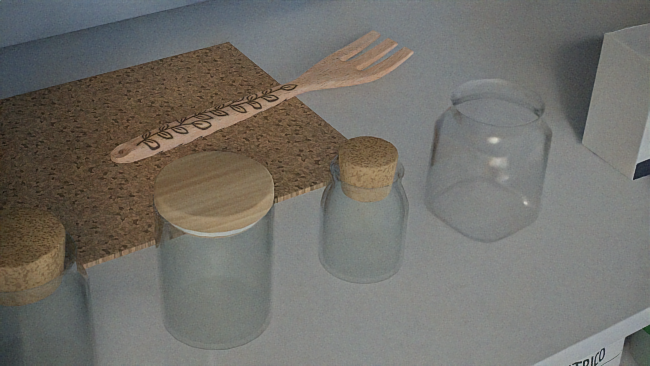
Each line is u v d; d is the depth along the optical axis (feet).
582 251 2.403
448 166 2.674
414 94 2.975
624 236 2.457
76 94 2.870
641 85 2.536
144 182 2.536
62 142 2.668
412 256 2.362
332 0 3.476
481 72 3.101
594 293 2.281
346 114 2.868
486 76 3.082
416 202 2.537
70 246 2.319
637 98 2.560
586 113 2.926
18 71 2.991
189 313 2.174
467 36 3.295
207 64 3.044
